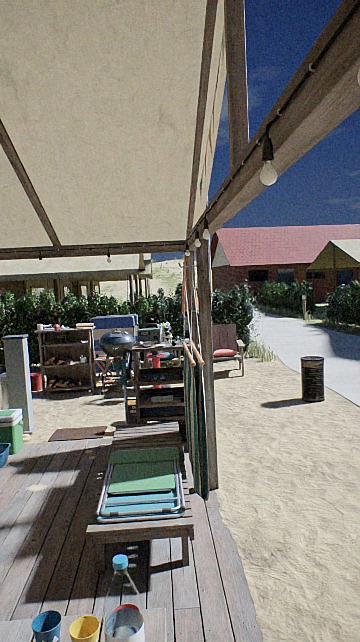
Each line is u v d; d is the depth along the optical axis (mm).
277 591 2359
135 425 4207
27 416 5115
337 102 818
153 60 2657
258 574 2502
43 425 5415
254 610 2227
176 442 3708
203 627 2140
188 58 2666
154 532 2469
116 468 3120
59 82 2754
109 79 2757
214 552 2717
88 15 2358
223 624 2145
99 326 7886
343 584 2387
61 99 2882
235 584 2423
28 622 1230
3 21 2365
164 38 2525
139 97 2910
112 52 2580
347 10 686
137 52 2593
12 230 4414
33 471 4057
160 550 2764
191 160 3577
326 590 2348
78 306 8915
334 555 2635
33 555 2776
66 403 6391
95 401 6427
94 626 1114
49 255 4551
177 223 4506
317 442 4432
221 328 8258
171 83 2828
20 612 2292
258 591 2366
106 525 2478
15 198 3903
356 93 781
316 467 3855
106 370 7271
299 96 922
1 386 5746
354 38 668
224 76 2810
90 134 3201
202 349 3430
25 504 3460
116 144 3320
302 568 2532
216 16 2418
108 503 2631
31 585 2497
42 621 1138
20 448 4655
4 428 4461
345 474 3693
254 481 3646
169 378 4392
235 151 1759
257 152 1307
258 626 2123
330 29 752
